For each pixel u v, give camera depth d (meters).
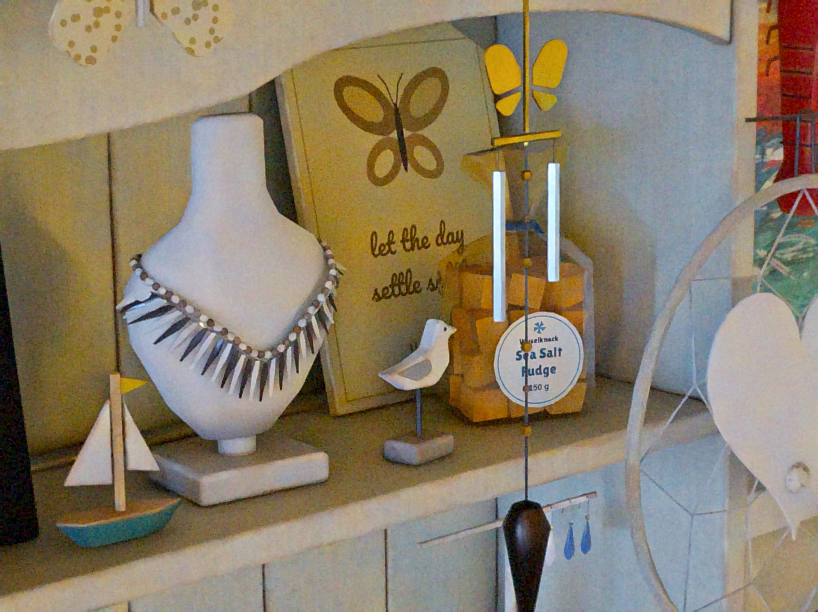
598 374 1.355
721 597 1.225
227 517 1.070
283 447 1.132
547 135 1.043
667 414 1.256
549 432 1.220
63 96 0.933
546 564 1.420
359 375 1.265
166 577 1.016
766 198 1.189
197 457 1.115
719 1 1.216
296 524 1.066
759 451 1.226
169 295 1.059
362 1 1.039
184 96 0.977
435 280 1.310
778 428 1.234
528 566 1.074
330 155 1.264
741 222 1.253
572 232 1.353
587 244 1.345
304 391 1.317
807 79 1.285
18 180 1.156
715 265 1.265
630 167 1.306
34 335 1.179
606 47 1.306
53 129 0.932
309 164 1.253
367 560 1.375
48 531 1.050
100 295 1.204
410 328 1.294
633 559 1.356
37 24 0.919
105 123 0.950
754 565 1.682
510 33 1.369
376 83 1.292
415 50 1.314
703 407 1.271
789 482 1.246
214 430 1.105
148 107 0.964
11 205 1.156
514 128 1.380
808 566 1.731
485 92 1.350
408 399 1.289
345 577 1.364
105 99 0.948
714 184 1.255
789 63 1.294
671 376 1.306
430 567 1.414
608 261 1.333
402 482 1.126
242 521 1.063
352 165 1.274
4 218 1.154
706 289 1.273
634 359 1.328
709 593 1.309
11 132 0.918
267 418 1.118
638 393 1.146
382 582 1.387
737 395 1.204
